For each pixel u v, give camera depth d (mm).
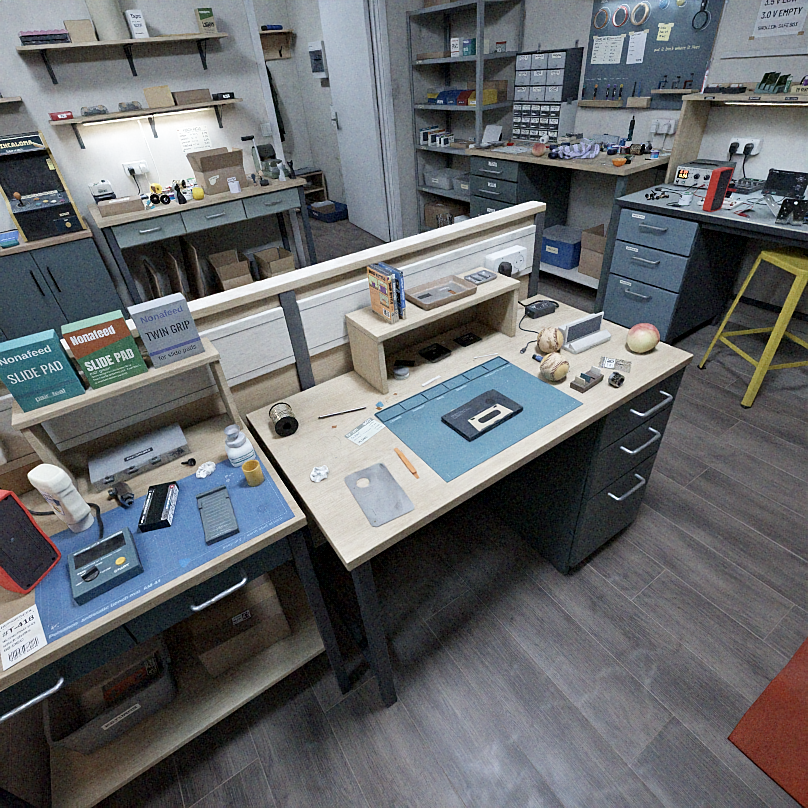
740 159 2530
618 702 1293
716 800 1114
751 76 2369
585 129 3202
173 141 3195
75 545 895
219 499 953
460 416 1136
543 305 1553
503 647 1436
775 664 1337
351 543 884
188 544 875
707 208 2172
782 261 1989
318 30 4704
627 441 1327
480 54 3188
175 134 3184
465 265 1441
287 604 1372
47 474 847
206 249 3624
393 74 3806
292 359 1252
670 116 2742
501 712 1297
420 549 1744
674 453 2032
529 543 1718
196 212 2925
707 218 2150
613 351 1345
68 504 871
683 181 2539
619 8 2712
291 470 1057
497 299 1439
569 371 1282
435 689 1357
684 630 1433
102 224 2661
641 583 1566
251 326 1145
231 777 1227
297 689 1387
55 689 762
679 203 2301
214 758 1264
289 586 1419
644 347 1294
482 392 1233
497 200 3709
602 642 1424
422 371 1342
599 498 1407
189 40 2923
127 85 2933
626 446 1339
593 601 1530
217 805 1182
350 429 1157
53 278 2725
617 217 2543
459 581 1626
